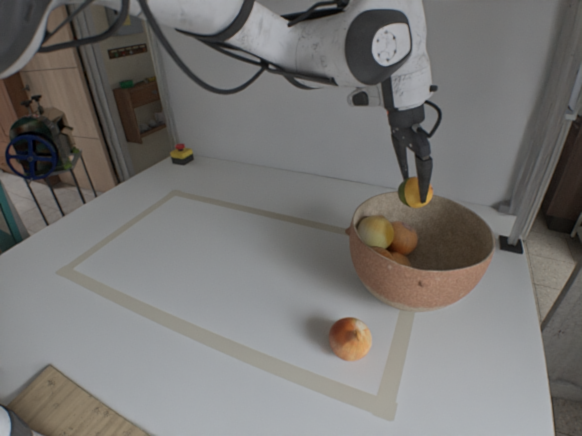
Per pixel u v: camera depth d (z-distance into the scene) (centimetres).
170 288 76.3
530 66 77.8
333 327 58.4
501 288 71.9
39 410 49.5
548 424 45.8
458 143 96.5
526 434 45.1
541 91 79.5
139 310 70.6
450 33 82.4
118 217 104.1
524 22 73.4
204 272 80.8
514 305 67.4
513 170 93.1
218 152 140.0
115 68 232.4
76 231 98.0
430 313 67.2
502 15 74.8
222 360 59.9
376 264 56.8
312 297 72.7
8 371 56.8
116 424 48.3
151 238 93.7
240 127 128.4
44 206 274.5
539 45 74.4
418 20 40.1
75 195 289.5
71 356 60.4
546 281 177.0
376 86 47.0
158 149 290.8
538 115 82.4
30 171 178.8
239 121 127.1
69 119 255.2
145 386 55.4
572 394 115.1
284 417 50.6
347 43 35.8
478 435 46.0
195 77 30.3
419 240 77.0
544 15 70.6
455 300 56.7
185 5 24.9
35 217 259.0
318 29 39.7
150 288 76.4
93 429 47.4
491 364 56.2
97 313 69.9
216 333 65.2
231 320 67.9
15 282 78.6
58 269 82.8
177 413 51.3
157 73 128.5
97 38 25.1
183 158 135.9
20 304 72.0
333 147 115.7
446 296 54.5
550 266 187.3
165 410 51.8
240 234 93.9
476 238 65.6
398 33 37.1
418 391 53.1
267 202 108.6
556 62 72.5
